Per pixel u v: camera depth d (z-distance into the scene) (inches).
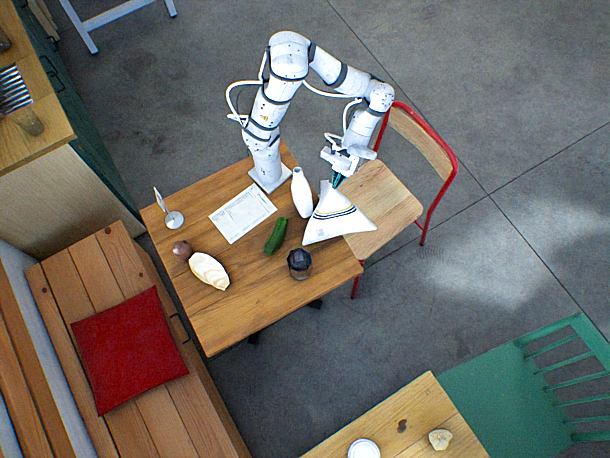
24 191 73.48
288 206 71.16
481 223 100.09
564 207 100.66
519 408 70.50
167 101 113.98
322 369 90.88
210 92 114.42
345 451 59.13
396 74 114.26
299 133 109.45
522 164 104.59
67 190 78.52
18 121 69.86
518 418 70.02
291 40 44.86
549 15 119.01
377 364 90.82
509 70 113.52
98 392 71.77
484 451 58.52
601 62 113.42
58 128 69.14
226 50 118.74
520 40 116.55
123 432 71.56
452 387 71.91
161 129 111.25
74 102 94.93
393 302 94.90
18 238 81.78
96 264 81.20
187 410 72.35
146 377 72.13
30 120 69.83
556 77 112.34
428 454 58.65
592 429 85.33
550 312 93.02
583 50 114.84
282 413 88.36
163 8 124.48
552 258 96.84
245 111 112.12
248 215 70.81
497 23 118.67
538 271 96.00
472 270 96.60
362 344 92.25
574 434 68.18
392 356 91.24
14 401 56.32
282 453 85.95
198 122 111.54
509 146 106.28
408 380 89.58
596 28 117.07
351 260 67.84
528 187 102.59
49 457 56.89
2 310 65.71
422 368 90.25
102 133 111.49
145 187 106.03
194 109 112.87
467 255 97.75
